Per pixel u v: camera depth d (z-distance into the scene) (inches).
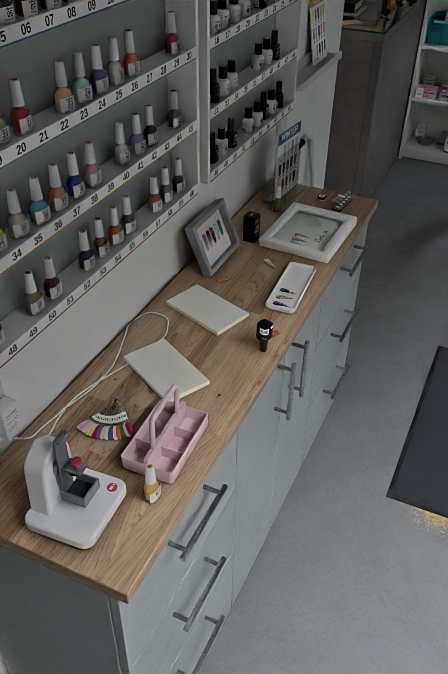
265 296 65.26
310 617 75.10
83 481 44.19
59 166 46.20
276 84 76.57
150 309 63.31
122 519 44.53
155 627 49.84
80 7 39.47
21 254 40.66
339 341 80.71
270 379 60.76
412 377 107.27
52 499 43.15
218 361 57.44
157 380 54.78
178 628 55.45
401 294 125.78
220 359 57.66
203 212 67.85
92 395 53.91
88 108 42.80
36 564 43.37
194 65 54.45
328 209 79.76
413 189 161.03
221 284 66.82
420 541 83.11
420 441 96.03
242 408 52.95
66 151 46.46
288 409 64.31
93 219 51.83
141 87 47.80
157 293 66.33
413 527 84.72
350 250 78.48
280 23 74.18
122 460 47.38
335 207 79.26
